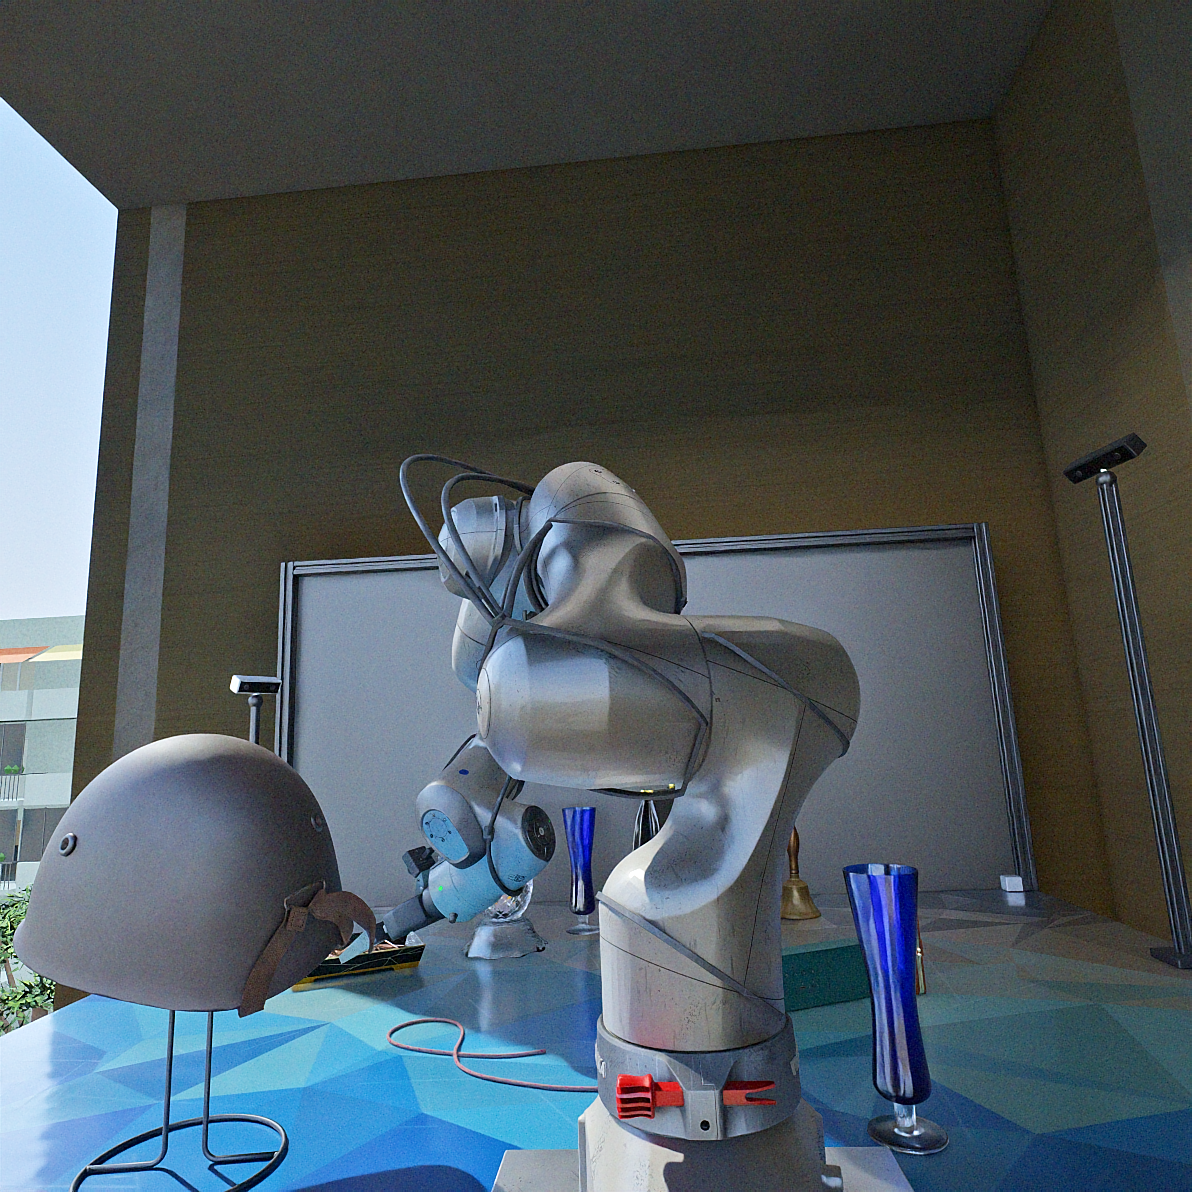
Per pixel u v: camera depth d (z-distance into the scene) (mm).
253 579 1885
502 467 1876
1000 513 1744
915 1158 586
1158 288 1339
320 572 1707
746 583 1665
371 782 1645
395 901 1597
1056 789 1630
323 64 1694
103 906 572
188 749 634
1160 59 1301
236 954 581
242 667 1848
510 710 434
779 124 1914
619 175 1989
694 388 1866
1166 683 1378
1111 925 1220
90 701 1869
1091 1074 712
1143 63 1345
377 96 1783
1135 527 1441
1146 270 1368
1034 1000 906
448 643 1688
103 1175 609
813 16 1628
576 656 440
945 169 1907
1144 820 1465
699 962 420
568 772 445
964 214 1881
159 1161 617
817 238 1906
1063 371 1659
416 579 1719
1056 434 1702
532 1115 678
